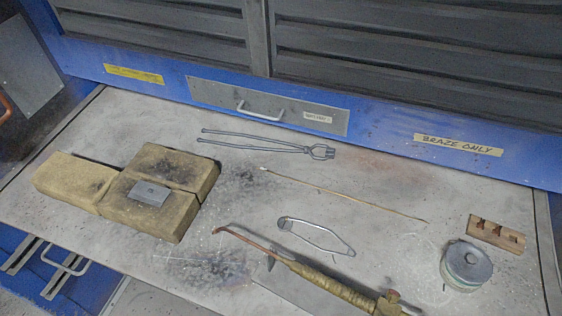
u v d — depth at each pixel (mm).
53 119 1200
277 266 855
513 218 903
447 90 725
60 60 1137
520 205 925
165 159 1019
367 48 724
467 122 740
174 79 993
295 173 1035
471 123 738
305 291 814
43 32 1066
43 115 1161
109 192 958
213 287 841
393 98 786
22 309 1750
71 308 1491
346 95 808
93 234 953
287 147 1101
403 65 725
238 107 924
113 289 1736
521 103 686
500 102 700
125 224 951
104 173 1001
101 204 935
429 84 732
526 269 822
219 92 956
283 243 899
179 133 1171
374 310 698
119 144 1157
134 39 964
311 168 1043
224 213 966
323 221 931
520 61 637
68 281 1443
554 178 759
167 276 866
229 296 826
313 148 1079
